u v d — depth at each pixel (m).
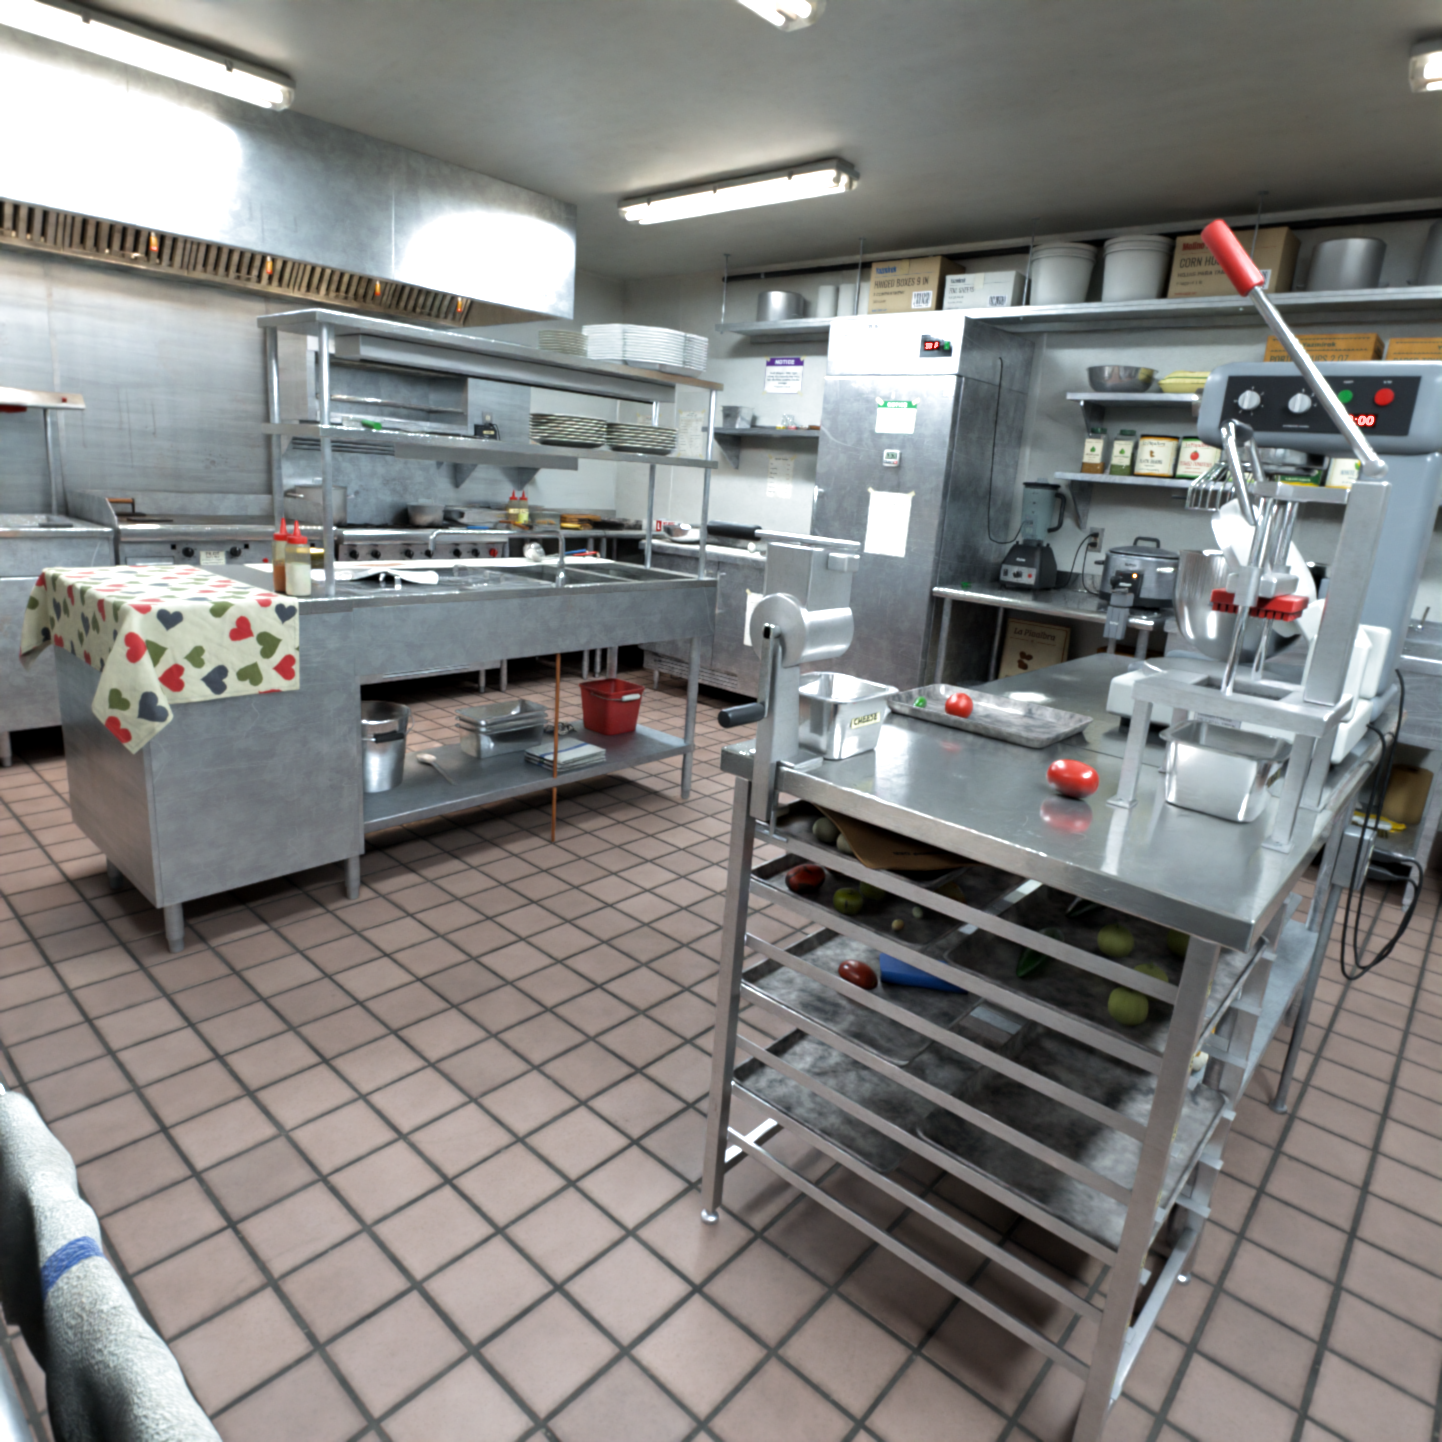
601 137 3.435
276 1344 1.336
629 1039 2.136
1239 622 1.201
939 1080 1.645
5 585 3.321
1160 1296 1.400
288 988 2.226
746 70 2.767
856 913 1.413
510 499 5.460
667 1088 1.978
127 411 4.150
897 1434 1.278
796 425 5.338
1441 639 3.477
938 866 1.327
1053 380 4.331
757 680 4.953
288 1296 1.414
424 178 3.796
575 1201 1.649
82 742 2.498
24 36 2.758
